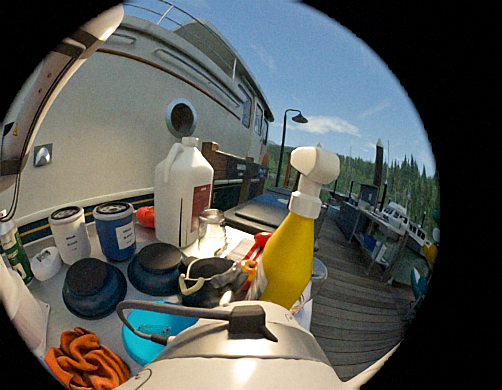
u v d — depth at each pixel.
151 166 0.886
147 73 0.544
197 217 0.384
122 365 0.071
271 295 0.122
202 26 0.583
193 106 0.981
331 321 0.754
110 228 0.229
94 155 0.536
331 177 0.089
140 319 0.136
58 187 0.404
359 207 2.167
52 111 0.216
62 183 0.420
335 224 3.696
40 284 0.105
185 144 0.342
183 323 0.145
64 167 0.407
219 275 0.160
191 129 1.065
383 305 0.544
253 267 0.250
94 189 0.596
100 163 0.583
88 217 0.597
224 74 1.049
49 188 0.357
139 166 0.807
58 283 0.141
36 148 0.222
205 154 0.634
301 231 0.119
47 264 0.138
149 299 0.201
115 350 0.094
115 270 0.217
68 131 0.355
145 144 0.787
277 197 1.490
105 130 0.534
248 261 0.259
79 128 0.402
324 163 0.085
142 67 0.490
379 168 2.015
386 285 0.826
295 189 0.152
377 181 2.169
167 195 0.324
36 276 0.103
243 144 2.504
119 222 0.238
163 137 0.882
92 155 0.526
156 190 0.336
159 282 0.219
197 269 0.224
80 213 0.208
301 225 0.120
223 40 0.854
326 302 1.002
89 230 0.316
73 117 0.343
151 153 0.850
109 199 0.681
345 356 0.313
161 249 0.282
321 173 0.090
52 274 0.145
